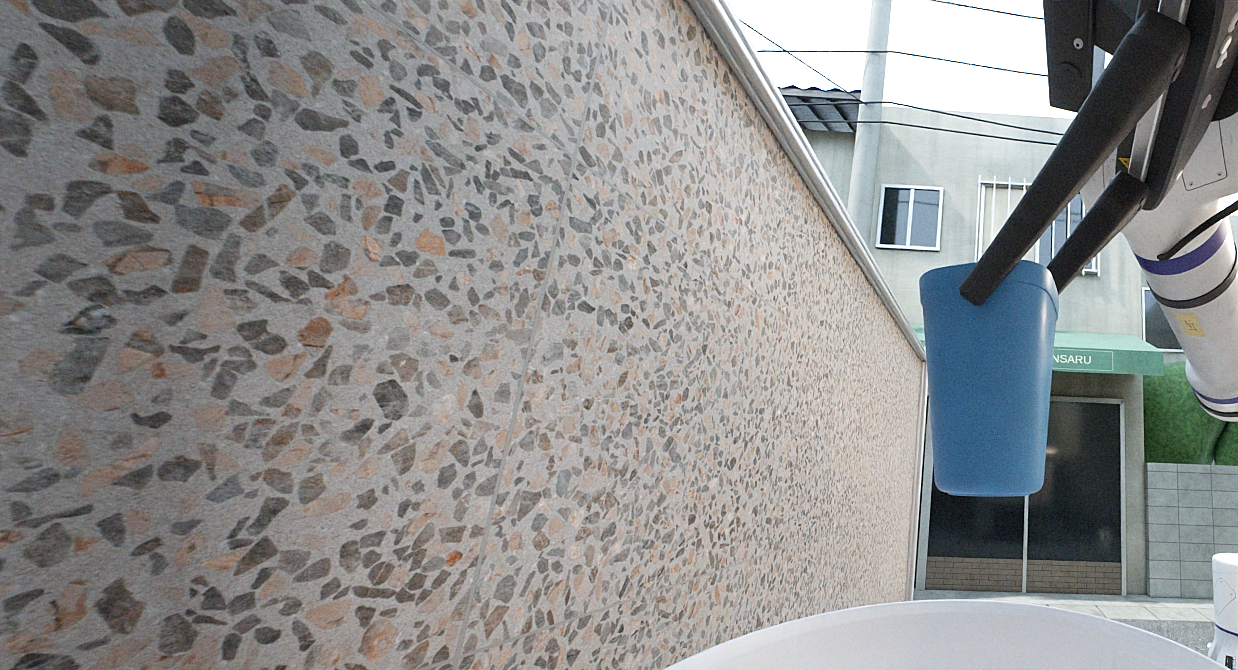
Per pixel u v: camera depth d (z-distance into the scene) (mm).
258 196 133
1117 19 210
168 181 119
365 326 157
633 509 276
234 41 128
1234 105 212
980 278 169
